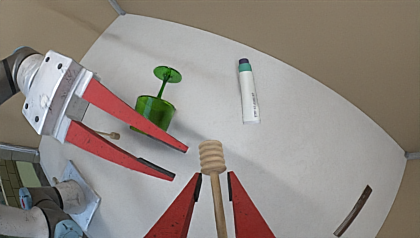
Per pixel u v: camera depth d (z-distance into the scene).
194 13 0.385
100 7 0.450
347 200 0.253
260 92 0.367
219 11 0.333
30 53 0.105
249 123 0.349
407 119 0.169
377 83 0.202
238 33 0.380
